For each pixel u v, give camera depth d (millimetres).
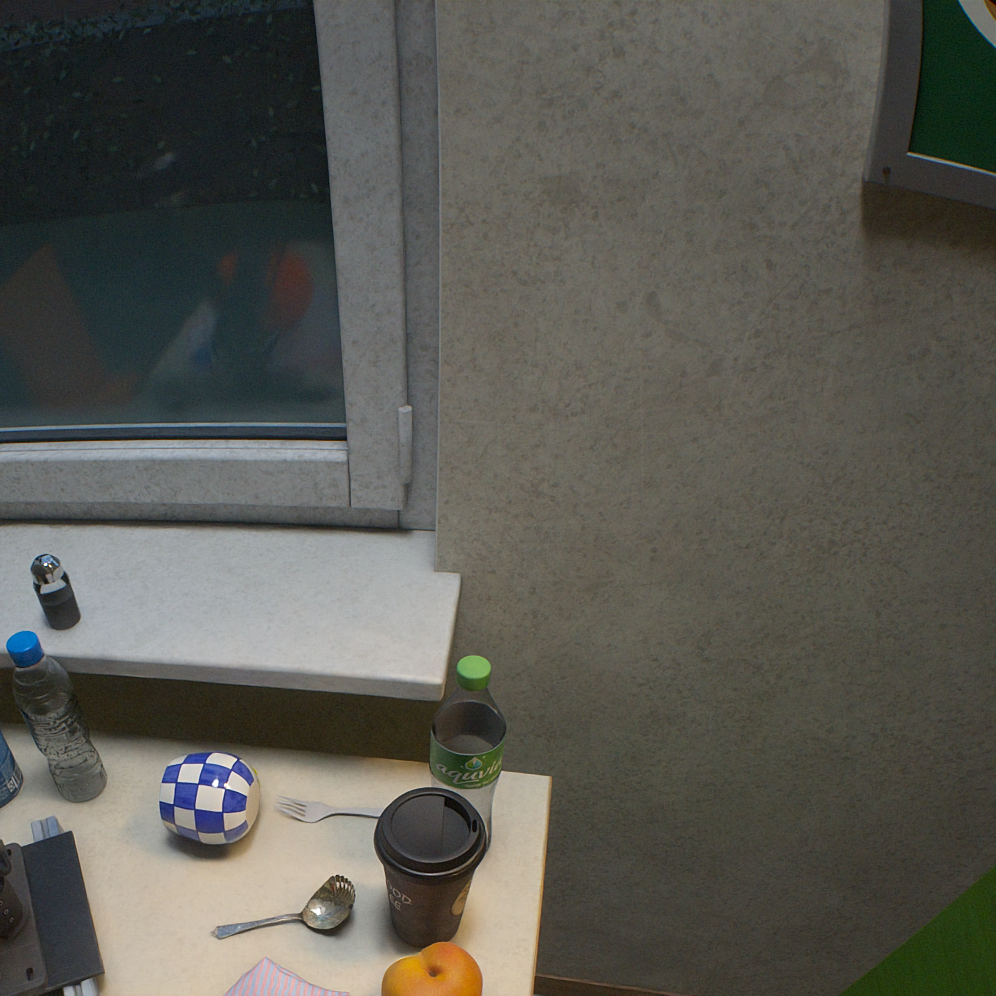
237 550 993
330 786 985
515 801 940
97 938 912
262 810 978
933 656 832
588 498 809
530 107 555
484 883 887
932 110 451
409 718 1119
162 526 1042
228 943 887
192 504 1016
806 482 731
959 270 544
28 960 852
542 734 1082
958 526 714
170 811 905
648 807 1139
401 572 933
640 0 472
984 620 779
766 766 1024
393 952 856
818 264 582
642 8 476
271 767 1013
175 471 959
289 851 942
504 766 1147
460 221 637
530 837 911
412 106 627
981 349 585
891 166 494
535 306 677
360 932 874
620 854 1232
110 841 983
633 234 609
